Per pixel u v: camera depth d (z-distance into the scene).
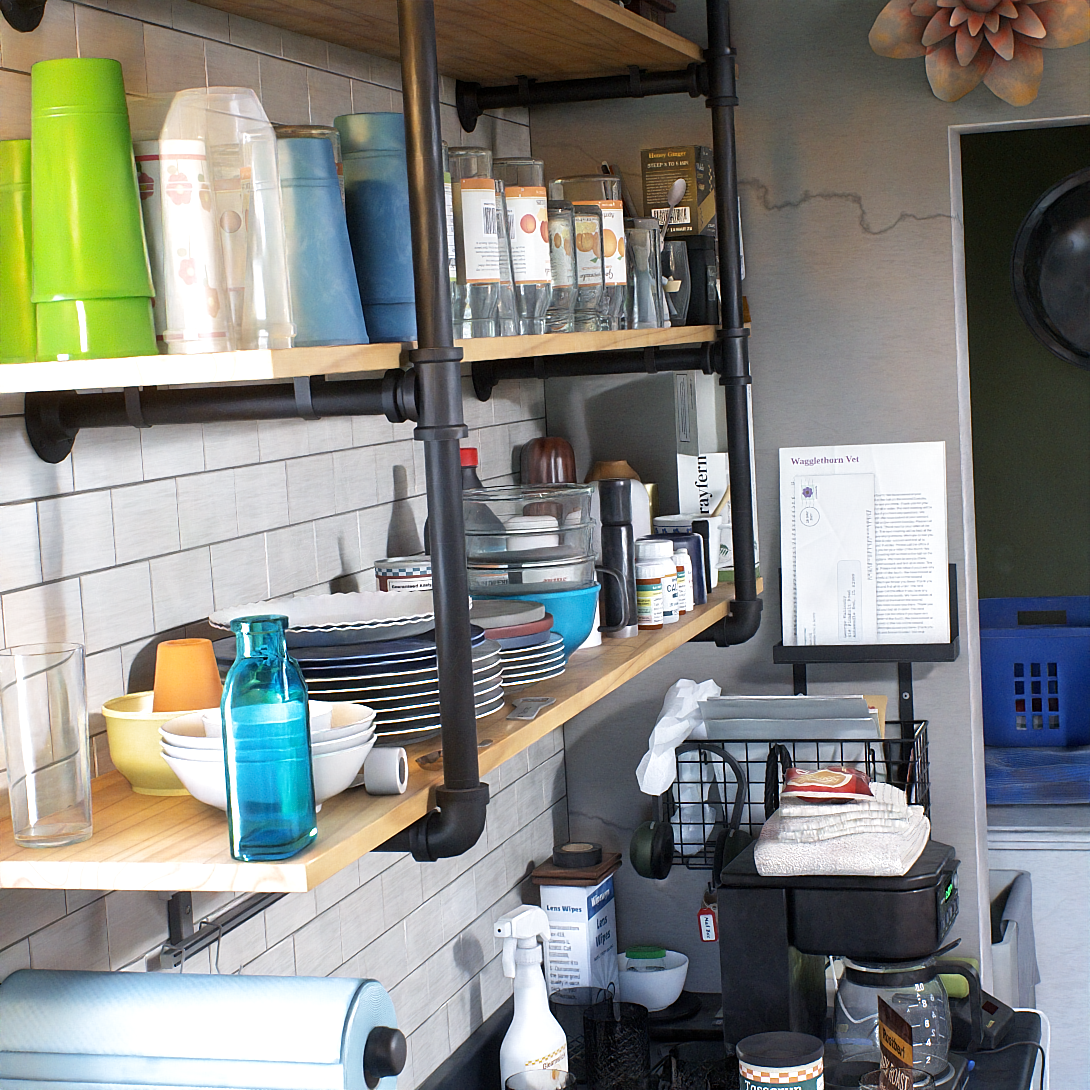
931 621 2.980
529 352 2.009
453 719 1.709
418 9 1.662
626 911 3.177
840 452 3.025
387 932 2.485
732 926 2.649
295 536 2.266
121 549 1.904
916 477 2.995
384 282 1.751
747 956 2.647
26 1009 1.624
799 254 3.017
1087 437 5.278
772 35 2.997
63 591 1.807
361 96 2.479
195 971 2.019
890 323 2.993
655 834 2.926
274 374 1.458
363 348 1.613
